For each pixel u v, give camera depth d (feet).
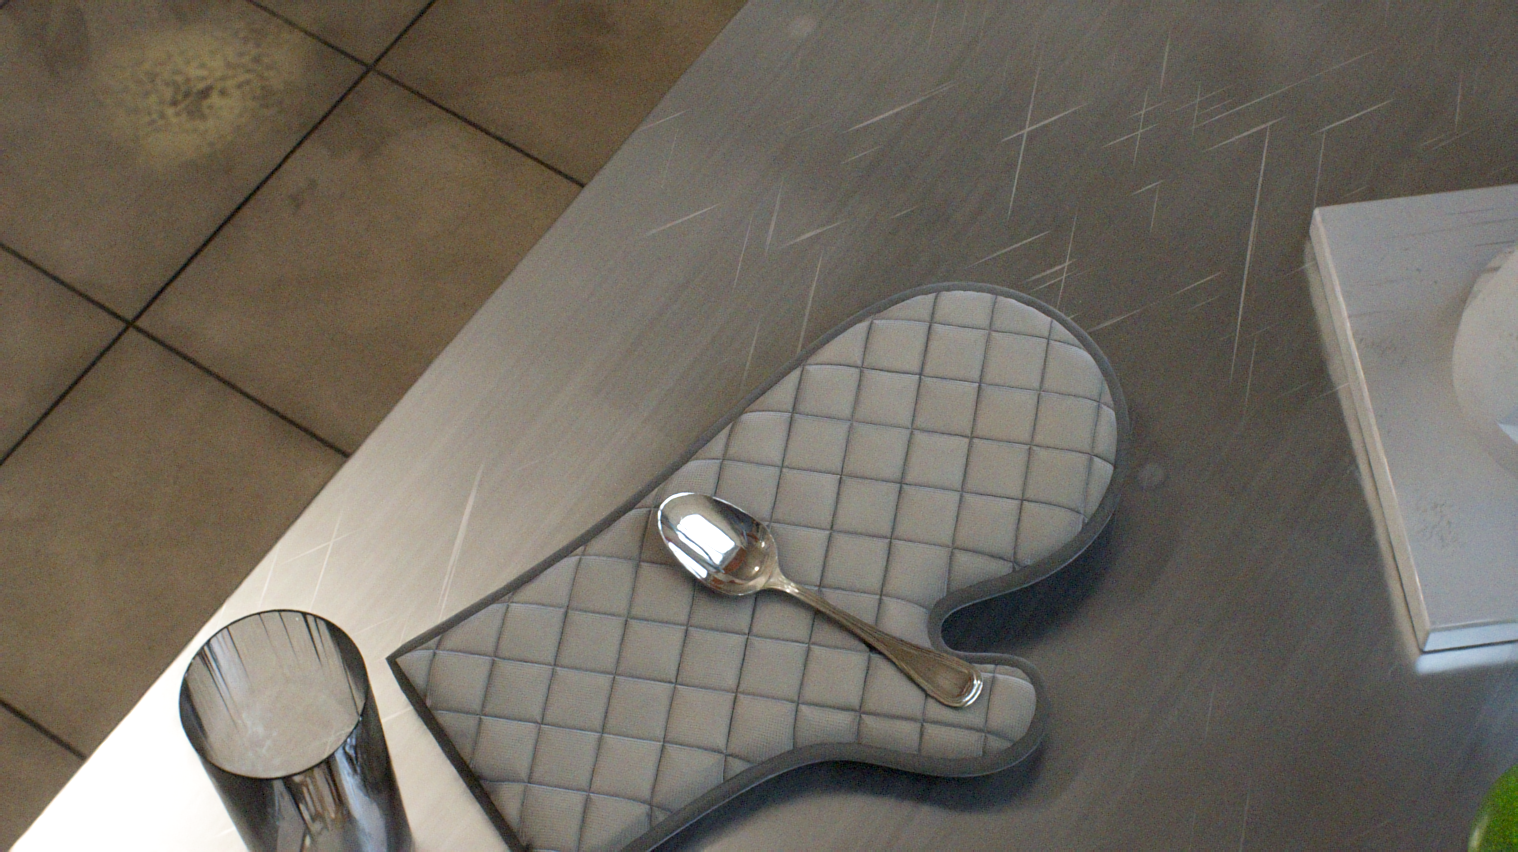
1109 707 3.680
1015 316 3.792
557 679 3.623
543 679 3.624
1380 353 3.867
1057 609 3.753
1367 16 4.232
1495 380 3.710
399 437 3.912
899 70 4.204
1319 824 3.592
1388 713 3.666
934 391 3.751
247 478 7.249
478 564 3.810
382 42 7.940
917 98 4.178
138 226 7.649
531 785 3.568
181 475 7.258
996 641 3.732
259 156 7.755
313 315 7.492
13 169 7.755
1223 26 4.230
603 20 7.959
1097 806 3.612
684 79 4.207
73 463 7.285
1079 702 3.685
